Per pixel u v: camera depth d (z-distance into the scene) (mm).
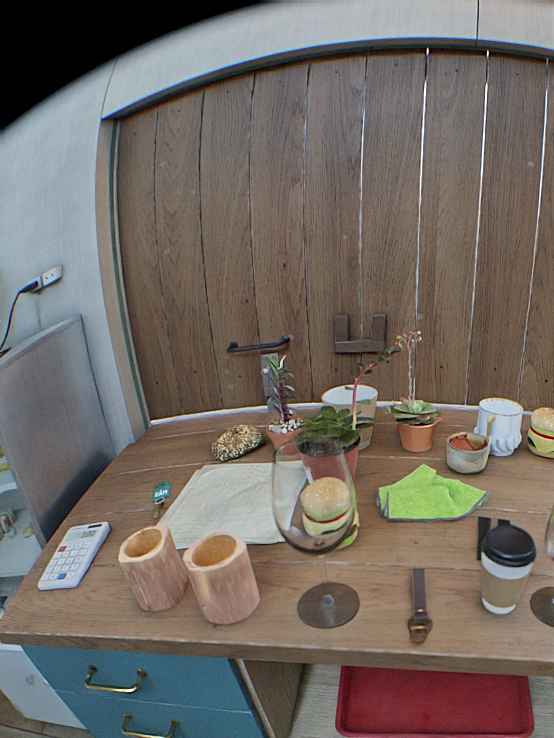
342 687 1052
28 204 317
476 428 887
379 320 842
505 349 904
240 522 750
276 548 720
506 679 1113
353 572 690
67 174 301
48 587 664
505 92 354
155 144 374
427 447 894
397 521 761
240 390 989
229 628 625
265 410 1028
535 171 536
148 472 877
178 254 667
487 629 635
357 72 304
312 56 231
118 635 614
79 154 261
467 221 658
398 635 625
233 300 794
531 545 574
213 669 716
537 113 398
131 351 841
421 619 631
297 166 528
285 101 359
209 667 712
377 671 1115
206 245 664
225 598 595
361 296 812
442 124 450
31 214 353
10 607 647
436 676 1112
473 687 1097
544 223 642
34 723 1536
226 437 882
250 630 624
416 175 567
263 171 526
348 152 510
